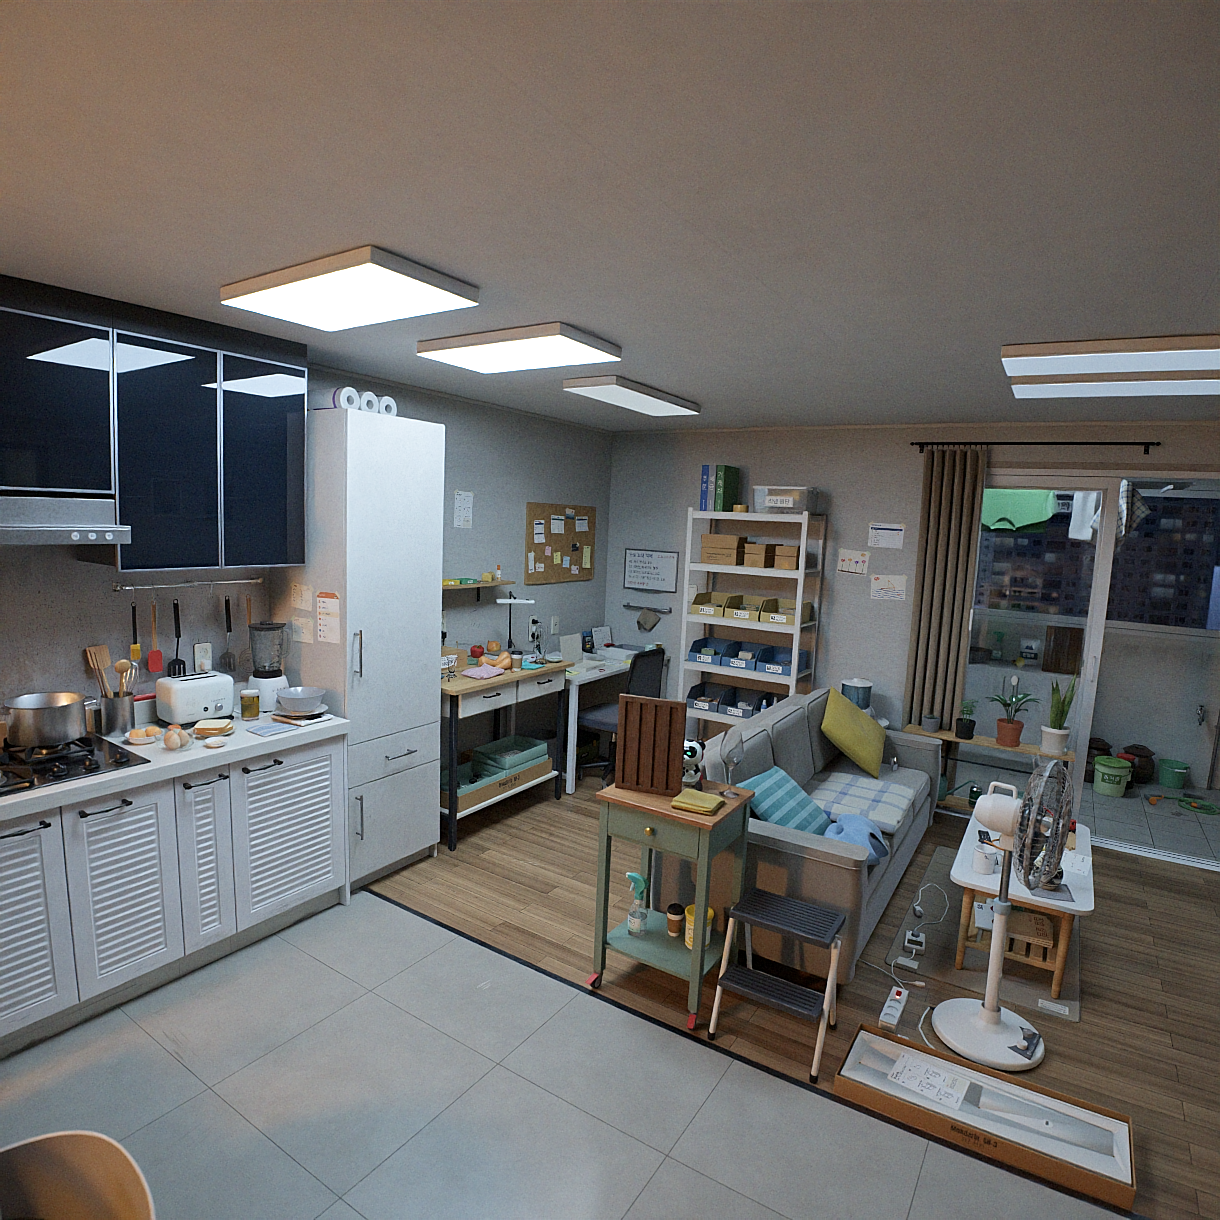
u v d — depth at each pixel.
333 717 3.007
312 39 0.986
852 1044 2.312
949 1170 1.873
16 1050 2.103
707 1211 1.745
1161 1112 2.061
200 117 1.196
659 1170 1.864
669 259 1.835
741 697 5.058
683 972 2.466
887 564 4.527
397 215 1.615
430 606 3.391
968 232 1.553
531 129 1.227
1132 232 1.476
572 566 5.244
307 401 3.114
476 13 0.928
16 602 2.446
